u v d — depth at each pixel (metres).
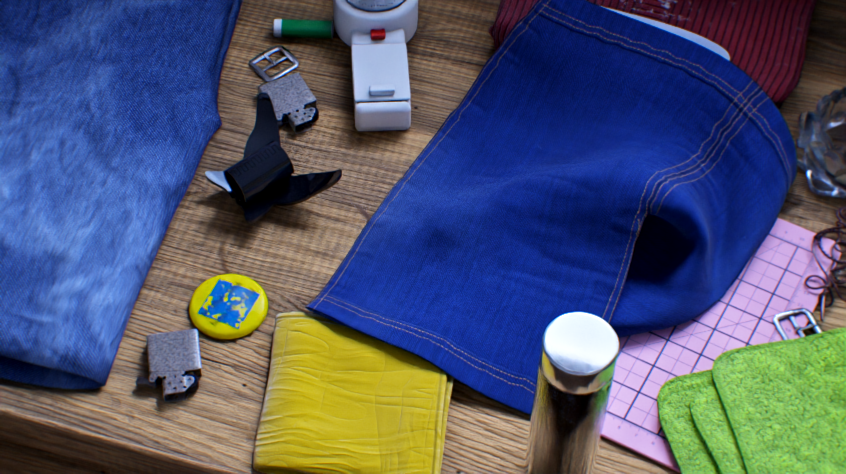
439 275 1.197
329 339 1.149
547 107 1.286
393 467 1.090
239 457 1.107
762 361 1.138
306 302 1.188
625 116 1.263
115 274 1.178
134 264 1.188
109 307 1.161
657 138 1.250
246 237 1.224
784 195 1.233
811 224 1.241
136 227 1.204
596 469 1.105
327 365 1.139
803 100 1.321
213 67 1.324
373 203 1.247
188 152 1.257
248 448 1.111
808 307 1.188
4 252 1.188
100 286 1.167
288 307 1.185
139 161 1.238
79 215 1.214
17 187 1.225
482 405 1.135
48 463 1.234
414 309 1.171
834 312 1.190
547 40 1.285
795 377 1.132
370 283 1.190
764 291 1.196
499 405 1.136
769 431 1.104
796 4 1.320
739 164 1.238
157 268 1.205
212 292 1.183
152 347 1.147
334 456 1.094
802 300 1.191
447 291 1.187
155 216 1.214
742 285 1.199
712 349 1.163
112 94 1.288
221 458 1.106
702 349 1.163
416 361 1.140
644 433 1.119
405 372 1.135
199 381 1.144
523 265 1.195
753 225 1.209
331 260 1.212
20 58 1.308
